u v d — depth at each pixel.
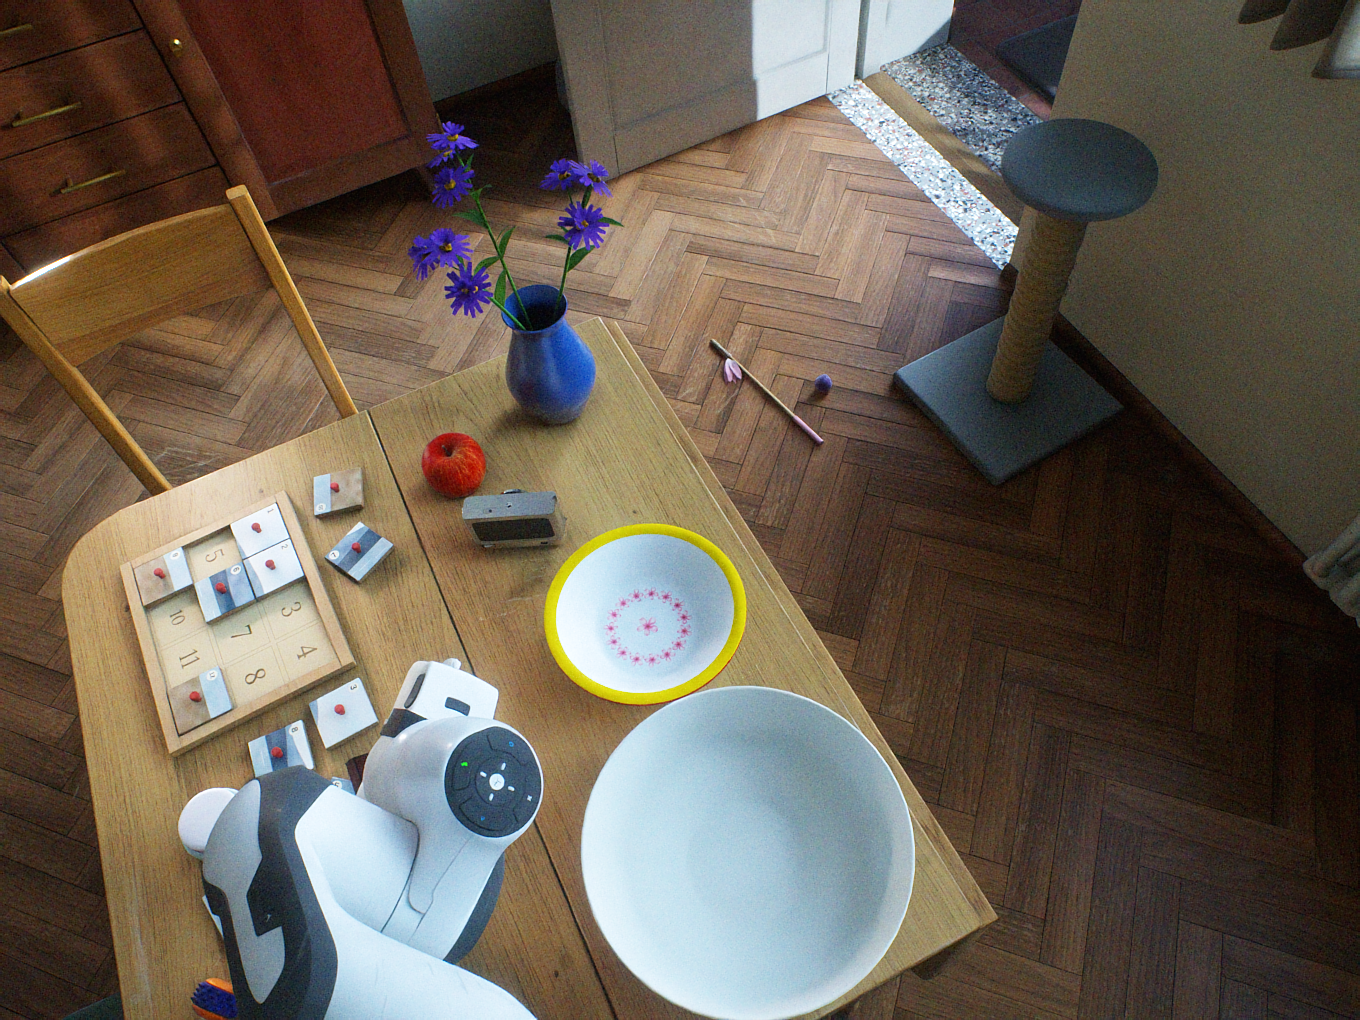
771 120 2.781
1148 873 1.621
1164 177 1.815
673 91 2.550
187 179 2.296
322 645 1.105
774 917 0.911
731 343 2.328
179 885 0.976
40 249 2.263
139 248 1.359
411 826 0.654
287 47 2.173
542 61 2.942
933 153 2.652
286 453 1.268
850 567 1.977
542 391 1.182
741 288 2.425
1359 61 1.220
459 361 2.361
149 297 1.420
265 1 2.084
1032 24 2.946
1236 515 1.977
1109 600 1.896
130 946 0.947
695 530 1.158
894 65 2.882
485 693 0.791
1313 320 1.649
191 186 2.310
